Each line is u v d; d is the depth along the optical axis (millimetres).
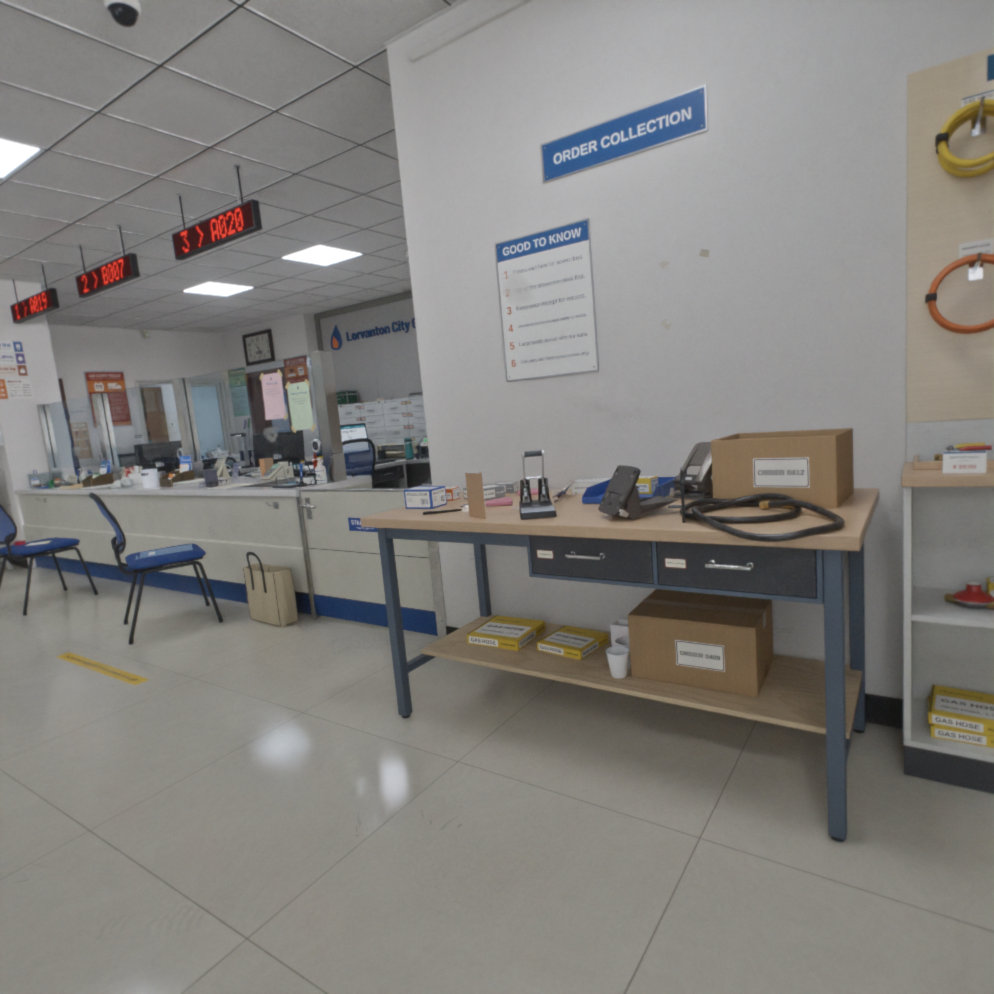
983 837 1549
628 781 1899
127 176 3901
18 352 6095
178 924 1503
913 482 1657
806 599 1512
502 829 1735
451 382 2870
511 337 2644
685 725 2187
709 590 1643
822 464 1723
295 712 2556
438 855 1656
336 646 3265
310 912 1503
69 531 5532
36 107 3026
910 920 1334
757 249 2068
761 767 1909
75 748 2423
